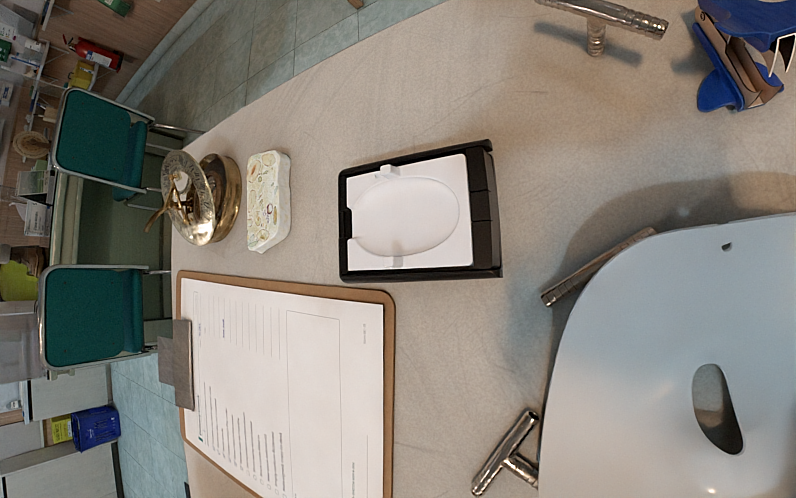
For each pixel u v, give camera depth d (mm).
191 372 334
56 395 2303
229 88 1803
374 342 208
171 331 1851
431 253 175
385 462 199
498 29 186
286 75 1506
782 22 83
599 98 154
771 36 84
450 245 170
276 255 273
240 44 1810
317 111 263
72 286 1009
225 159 313
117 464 2610
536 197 169
